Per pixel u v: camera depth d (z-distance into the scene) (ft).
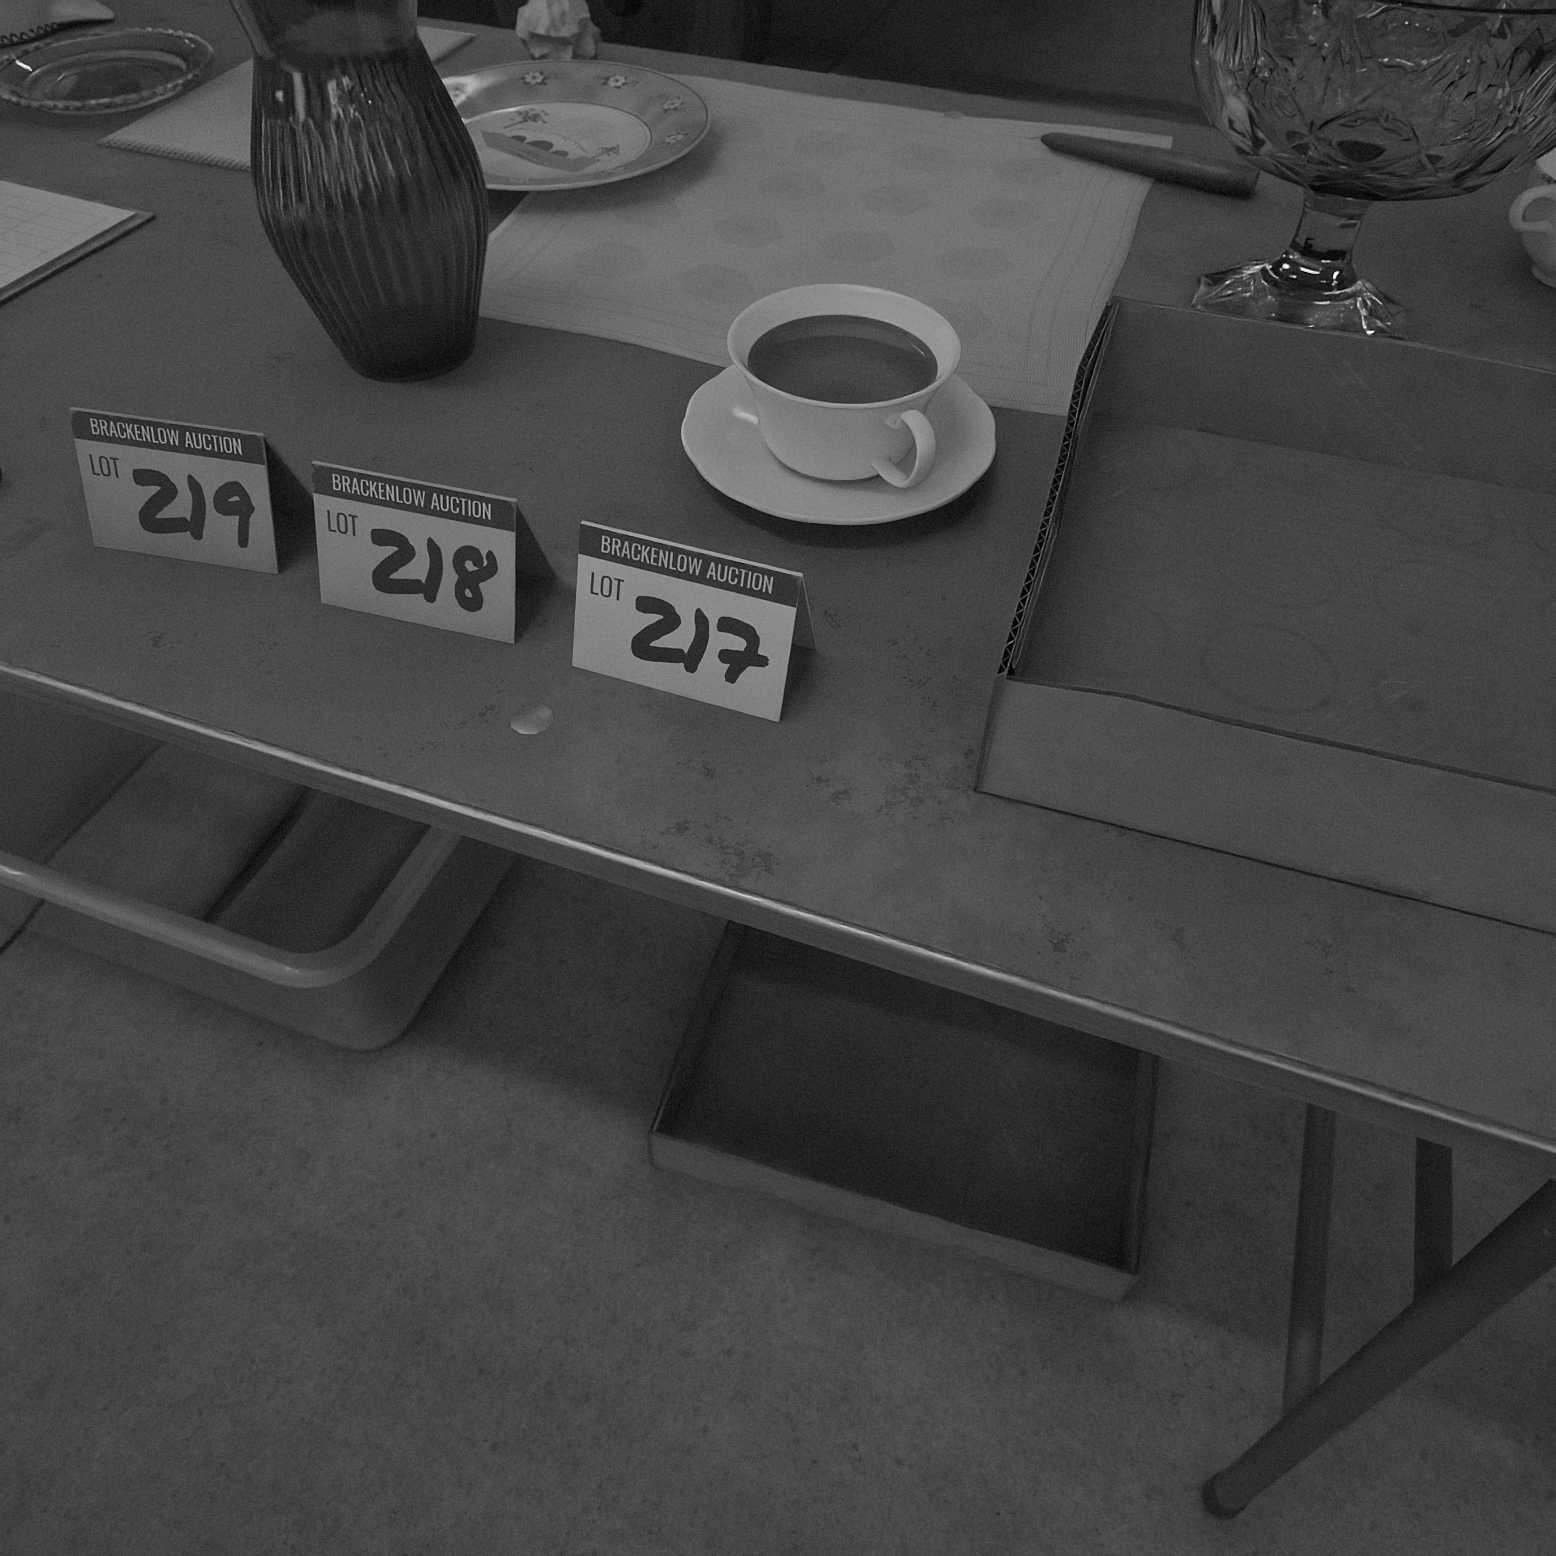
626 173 2.456
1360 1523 3.040
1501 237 2.438
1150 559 1.729
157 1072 3.846
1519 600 1.670
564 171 2.574
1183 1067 3.874
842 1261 3.464
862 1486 3.089
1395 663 1.587
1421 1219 2.115
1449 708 1.532
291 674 1.584
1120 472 1.869
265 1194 3.586
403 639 1.630
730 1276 3.435
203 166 2.637
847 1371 3.270
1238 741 1.262
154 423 1.649
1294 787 1.282
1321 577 1.703
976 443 1.852
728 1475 3.104
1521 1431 3.180
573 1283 3.420
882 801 1.444
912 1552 2.995
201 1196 3.581
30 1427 3.171
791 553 1.756
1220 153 2.707
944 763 1.485
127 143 2.687
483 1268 3.446
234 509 1.684
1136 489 1.840
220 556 1.723
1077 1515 3.049
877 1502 3.066
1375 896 1.355
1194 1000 1.265
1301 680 1.565
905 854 1.391
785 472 1.850
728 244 2.399
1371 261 2.366
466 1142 3.696
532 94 2.829
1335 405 1.844
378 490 1.575
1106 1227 3.519
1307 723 1.514
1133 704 1.274
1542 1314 3.376
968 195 2.553
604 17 8.041
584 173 2.567
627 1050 3.905
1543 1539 3.019
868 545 1.769
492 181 2.444
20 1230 3.512
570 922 4.234
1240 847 1.374
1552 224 2.195
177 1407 3.204
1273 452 1.907
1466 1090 1.199
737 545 1.767
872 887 1.360
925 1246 3.486
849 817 1.427
